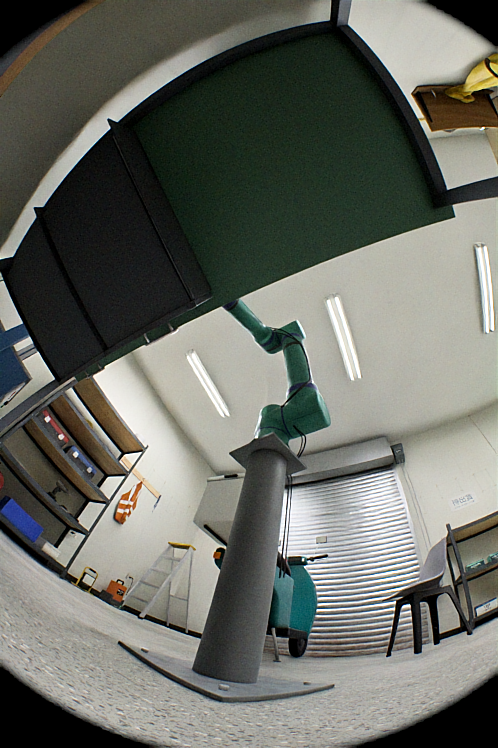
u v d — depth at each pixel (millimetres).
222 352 3293
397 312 2598
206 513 1256
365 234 554
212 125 478
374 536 2307
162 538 2856
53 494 1573
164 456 3562
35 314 736
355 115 405
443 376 2821
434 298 2414
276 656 812
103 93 358
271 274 653
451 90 557
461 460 2502
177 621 2080
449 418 3093
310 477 3458
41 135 359
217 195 574
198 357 3322
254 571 467
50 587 482
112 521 2310
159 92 404
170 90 405
